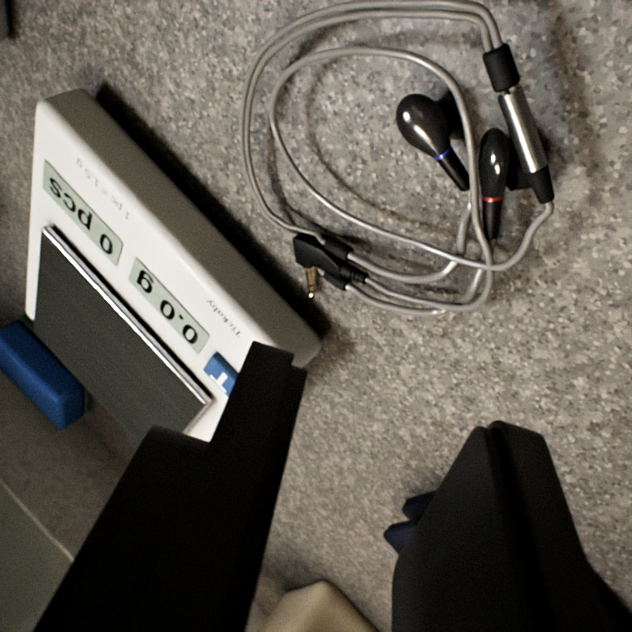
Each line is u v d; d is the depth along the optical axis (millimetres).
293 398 60
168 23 230
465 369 233
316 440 334
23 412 577
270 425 54
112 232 275
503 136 159
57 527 539
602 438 211
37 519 536
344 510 359
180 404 319
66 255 305
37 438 570
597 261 176
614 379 194
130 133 284
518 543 52
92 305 319
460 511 65
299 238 238
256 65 195
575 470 227
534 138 148
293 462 365
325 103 205
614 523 229
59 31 274
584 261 179
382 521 338
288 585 490
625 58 144
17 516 548
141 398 349
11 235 444
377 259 230
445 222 201
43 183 291
